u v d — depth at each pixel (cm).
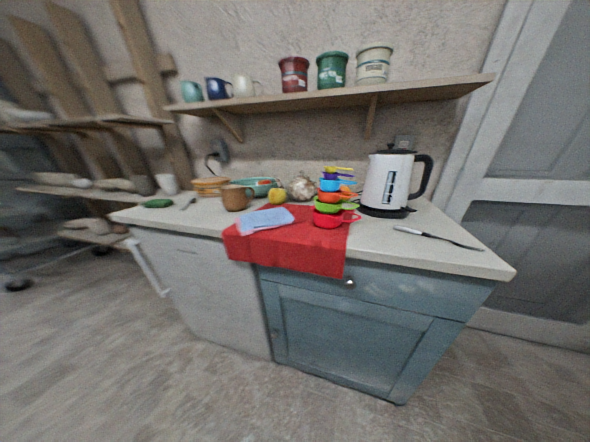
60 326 113.0
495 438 67.9
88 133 115.2
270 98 62.7
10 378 87.5
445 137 69.9
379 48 51.6
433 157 74.1
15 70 109.5
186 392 81.7
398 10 57.9
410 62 62.8
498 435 68.6
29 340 104.9
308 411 75.4
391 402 77.8
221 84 71.9
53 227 167.8
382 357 60.8
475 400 78.1
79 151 137.6
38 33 93.4
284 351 78.6
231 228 50.7
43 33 94.8
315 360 75.9
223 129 94.9
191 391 82.0
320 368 77.7
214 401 78.7
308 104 68.4
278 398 79.4
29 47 92.0
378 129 75.0
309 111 79.2
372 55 52.6
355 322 56.0
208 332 93.8
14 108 100.5
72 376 88.0
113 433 70.1
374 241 43.2
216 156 96.4
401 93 55.6
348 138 79.8
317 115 79.0
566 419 72.4
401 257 37.7
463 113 64.9
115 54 92.3
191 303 82.6
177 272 72.2
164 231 63.3
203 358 94.9
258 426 71.5
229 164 104.3
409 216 58.3
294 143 87.7
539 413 74.1
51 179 120.7
